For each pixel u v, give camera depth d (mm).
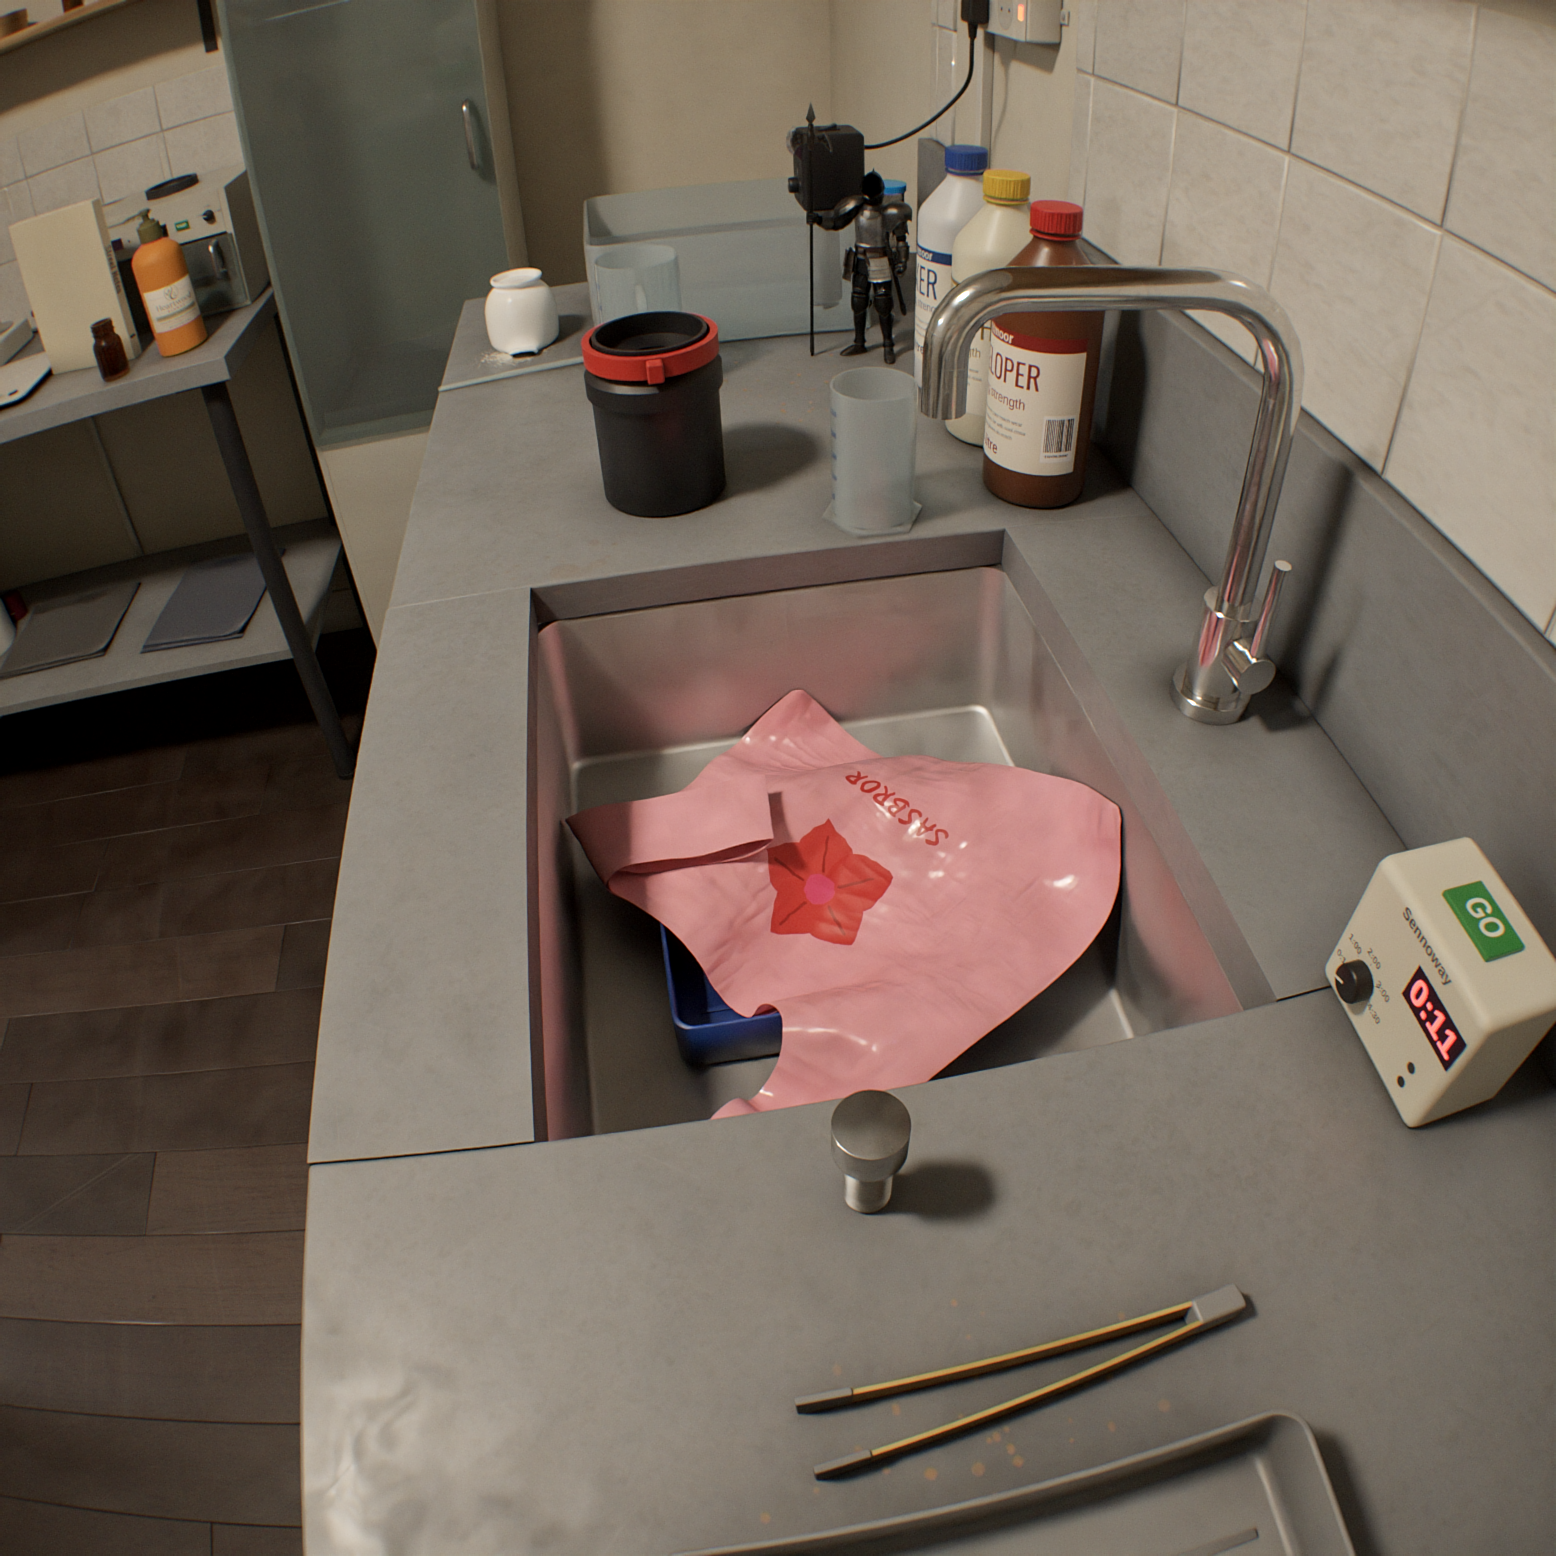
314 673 1772
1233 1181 426
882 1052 627
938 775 806
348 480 1699
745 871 740
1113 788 675
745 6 1580
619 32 1576
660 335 811
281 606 1663
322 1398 362
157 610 1867
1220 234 658
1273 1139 439
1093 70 772
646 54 1613
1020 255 720
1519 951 396
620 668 836
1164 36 648
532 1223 425
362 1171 441
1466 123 400
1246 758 618
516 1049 489
